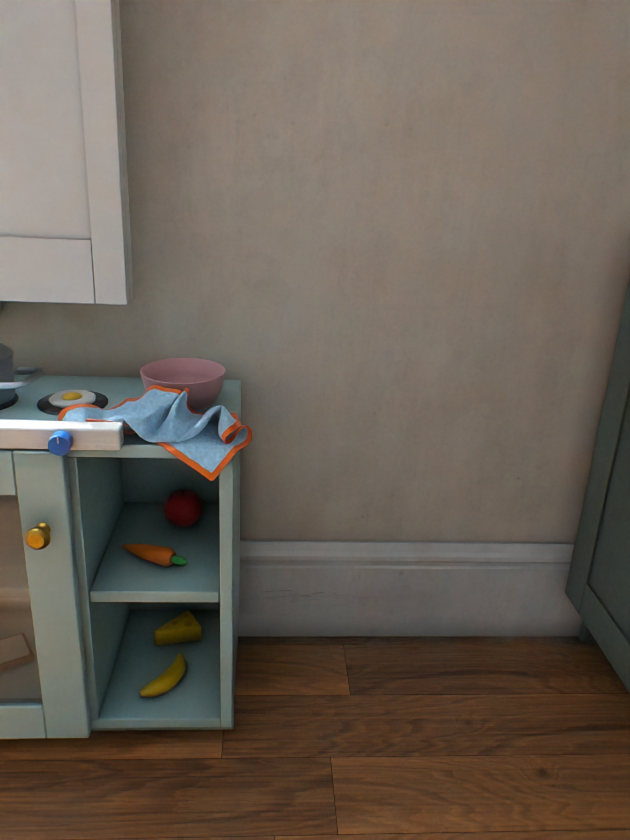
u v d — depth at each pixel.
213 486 1.264
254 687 1.268
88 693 1.076
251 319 1.188
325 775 1.101
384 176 1.116
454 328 1.212
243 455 1.278
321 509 1.326
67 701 1.054
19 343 1.182
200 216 1.123
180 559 1.064
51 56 0.926
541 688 1.297
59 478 0.922
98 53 0.921
